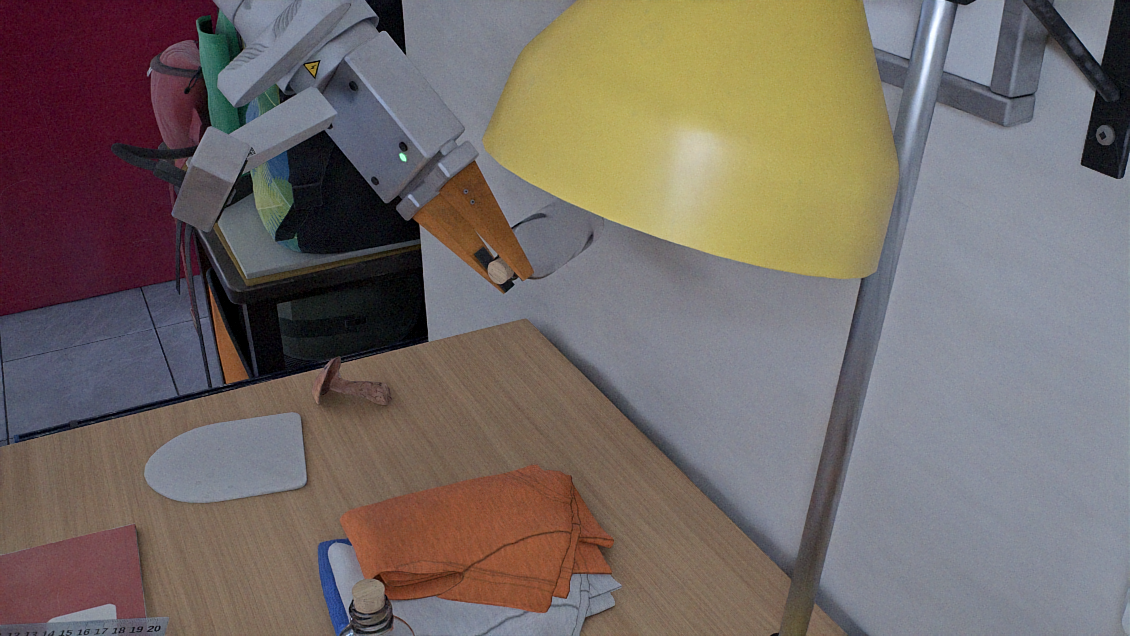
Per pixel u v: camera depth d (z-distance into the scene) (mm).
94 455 769
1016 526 491
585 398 828
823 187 291
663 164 285
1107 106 394
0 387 2267
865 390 425
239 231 1321
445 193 659
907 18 466
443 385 847
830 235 298
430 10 1031
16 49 2320
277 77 628
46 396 2234
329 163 1193
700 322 708
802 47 292
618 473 744
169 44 2462
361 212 1232
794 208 290
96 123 2462
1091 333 430
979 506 511
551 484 701
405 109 635
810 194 290
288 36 594
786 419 643
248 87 605
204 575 657
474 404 823
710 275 684
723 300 677
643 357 793
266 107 1162
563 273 889
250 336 1337
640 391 810
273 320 1331
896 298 531
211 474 742
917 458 544
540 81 307
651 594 638
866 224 308
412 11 1078
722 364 695
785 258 293
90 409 2188
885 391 555
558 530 652
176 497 720
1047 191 434
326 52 637
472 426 797
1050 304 446
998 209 460
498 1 883
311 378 859
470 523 658
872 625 610
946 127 476
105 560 661
